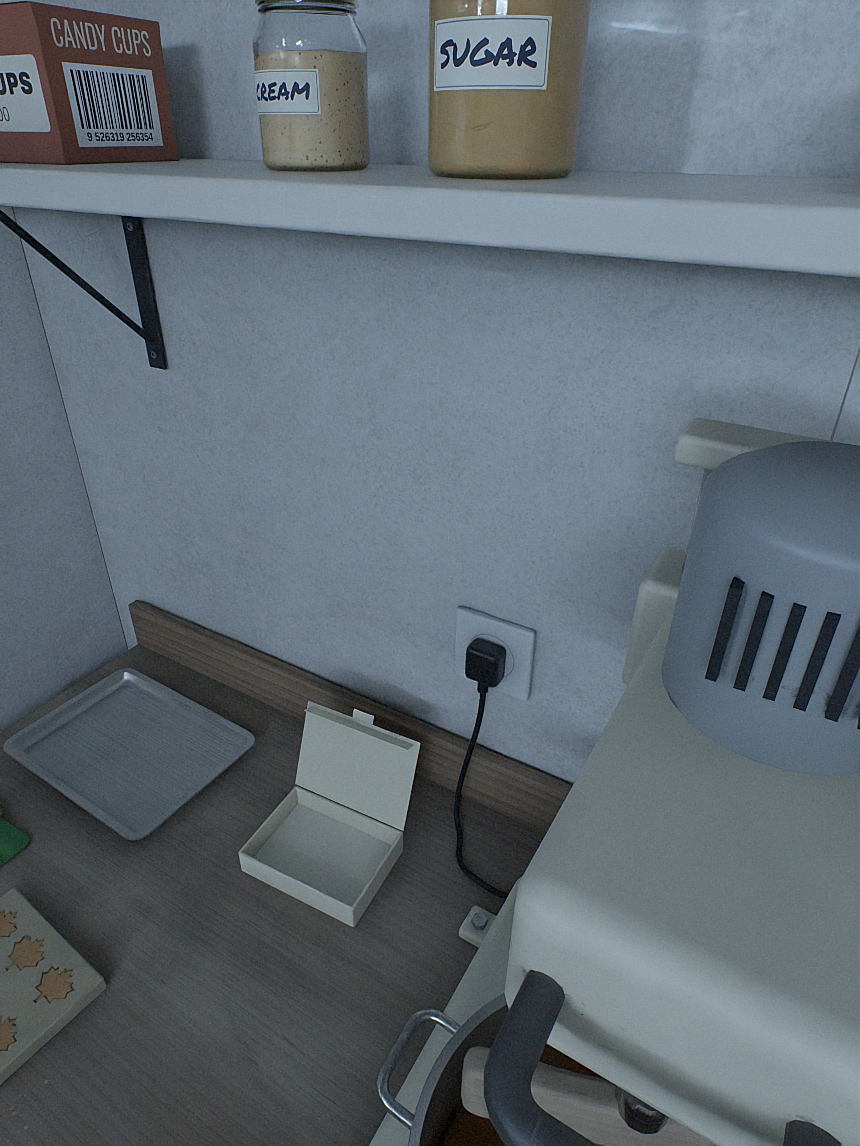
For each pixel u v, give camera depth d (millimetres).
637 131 455
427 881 721
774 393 482
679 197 276
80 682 977
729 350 484
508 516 637
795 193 298
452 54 352
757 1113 207
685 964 206
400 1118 435
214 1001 620
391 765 733
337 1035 597
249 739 863
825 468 255
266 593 871
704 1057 208
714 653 258
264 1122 545
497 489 631
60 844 755
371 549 745
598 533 598
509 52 342
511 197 300
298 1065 578
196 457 825
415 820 784
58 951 641
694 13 415
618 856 234
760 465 257
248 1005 617
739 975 202
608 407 546
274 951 658
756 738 265
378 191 329
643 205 275
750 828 244
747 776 263
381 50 515
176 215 397
